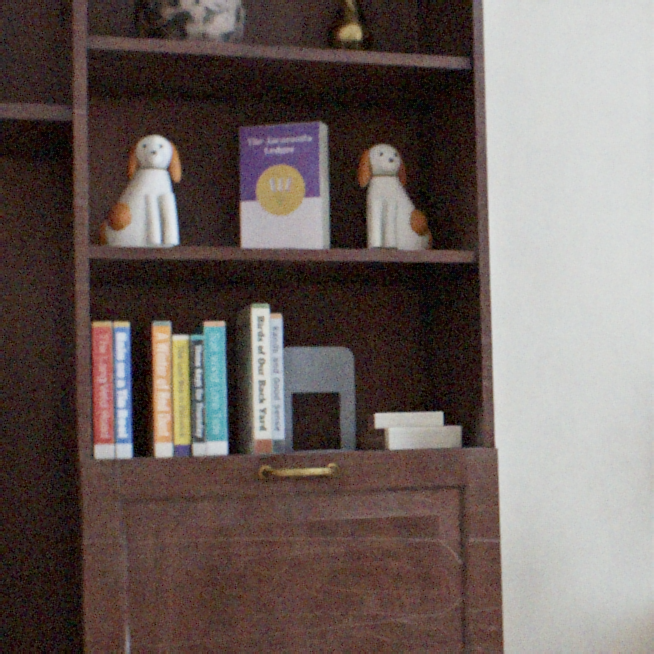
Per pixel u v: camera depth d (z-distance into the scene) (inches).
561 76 113.81
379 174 98.96
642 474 114.79
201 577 87.00
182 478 86.83
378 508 91.17
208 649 86.96
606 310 114.30
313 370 97.68
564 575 112.11
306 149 97.70
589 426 113.37
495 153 111.60
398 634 91.14
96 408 89.45
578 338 113.37
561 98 113.73
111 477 85.36
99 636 84.71
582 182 114.05
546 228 112.82
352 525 90.42
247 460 88.25
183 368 91.48
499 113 111.85
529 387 111.76
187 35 93.06
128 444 90.16
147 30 93.37
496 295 111.14
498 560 93.64
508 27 112.42
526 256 112.14
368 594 90.58
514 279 111.71
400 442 95.17
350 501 90.65
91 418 91.16
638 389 114.98
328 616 89.63
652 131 116.39
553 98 113.49
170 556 86.41
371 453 91.00
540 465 111.80
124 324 90.38
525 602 110.89
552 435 112.26
